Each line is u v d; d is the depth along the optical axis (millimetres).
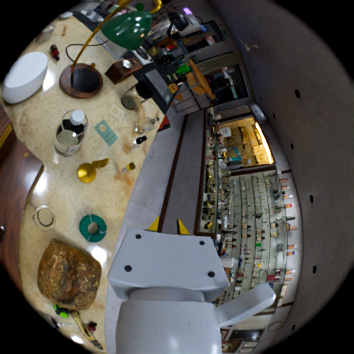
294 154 1829
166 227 1589
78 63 165
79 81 186
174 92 717
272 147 2772
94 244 214
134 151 380
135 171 374
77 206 203
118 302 750
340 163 443
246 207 2434
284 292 787
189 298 51
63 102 172
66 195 185
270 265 1442
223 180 2066
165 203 1835
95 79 229
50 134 154
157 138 1976
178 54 727
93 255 201
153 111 494
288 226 1513
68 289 75
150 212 1598
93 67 207
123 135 346
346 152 311
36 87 77
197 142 2248
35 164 112
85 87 207
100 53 234
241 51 2311
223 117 4129
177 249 103
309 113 882
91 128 252
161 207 1814
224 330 827
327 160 713
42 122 131
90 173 236
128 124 367
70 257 121
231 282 1648
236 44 2249
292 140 1787
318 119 713
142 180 1571
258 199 2363
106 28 70
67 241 159
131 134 376
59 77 138
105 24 63
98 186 260
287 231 1523
